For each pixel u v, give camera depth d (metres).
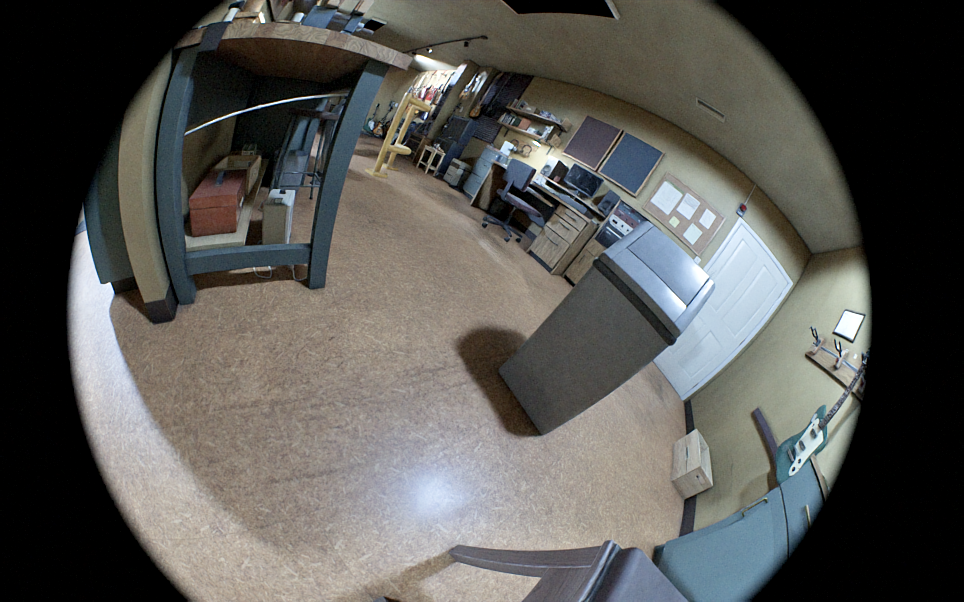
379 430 0.604
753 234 1.208
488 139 3.485
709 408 1.458
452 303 1.225
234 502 0.245
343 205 1.469
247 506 0.261
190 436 0.261
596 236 2.279
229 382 0.433
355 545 0.340
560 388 0.777
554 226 2.333
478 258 1.825
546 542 0.513
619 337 0.618
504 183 3.132
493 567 0.291
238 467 0.313
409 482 0.531
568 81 2.228
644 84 1.246
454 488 0.570
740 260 1.412
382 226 1.491
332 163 0.541
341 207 1.434
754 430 0.689
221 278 0.603
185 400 0.303
